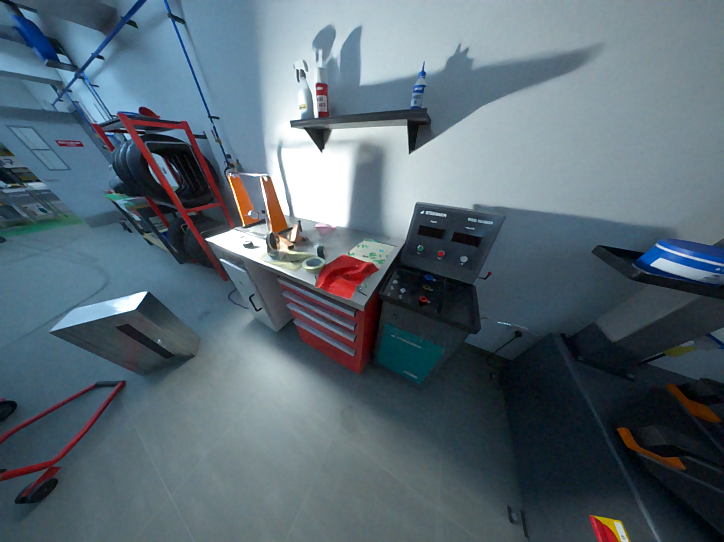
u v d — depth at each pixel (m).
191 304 1.710
